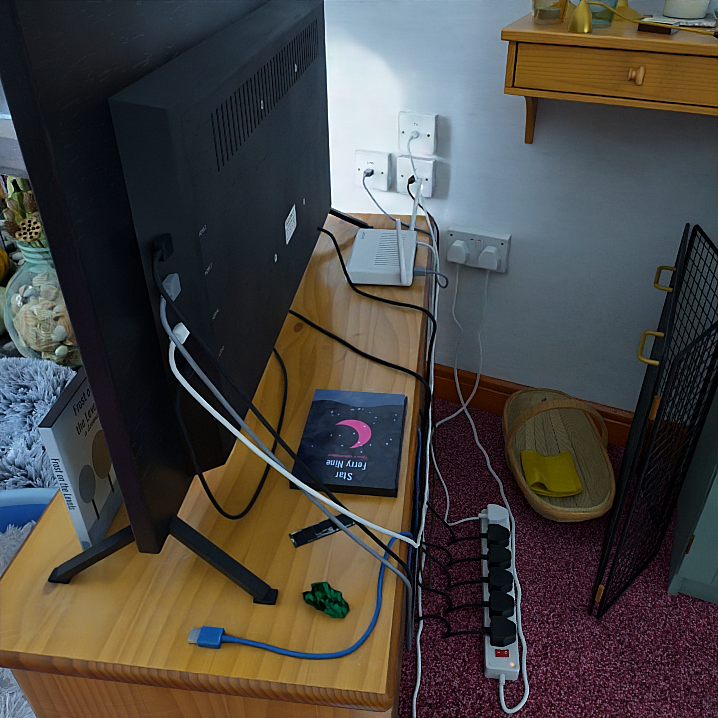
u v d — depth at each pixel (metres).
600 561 1.428
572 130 1.396
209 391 0.711
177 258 0.623
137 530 0.680
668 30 1.067
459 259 1.592
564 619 1.323
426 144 1.518
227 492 0.858
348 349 1.119
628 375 1.632
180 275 0.633
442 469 1.668
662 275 1.473
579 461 1.615
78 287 0.524
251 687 0.652
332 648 0.680
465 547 1.471
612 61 1.084
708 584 1.287
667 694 1.196
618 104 1.115
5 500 1.250
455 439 1.757
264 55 0.808
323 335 1.154
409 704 1.188
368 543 0.789
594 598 1.287
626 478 1.217
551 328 1.654
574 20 1.081
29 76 0.437
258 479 0.876
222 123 0.673
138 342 0.620
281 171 0.927
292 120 0.974
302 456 0.890
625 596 1.364
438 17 1.391
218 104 0.658
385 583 0.743
